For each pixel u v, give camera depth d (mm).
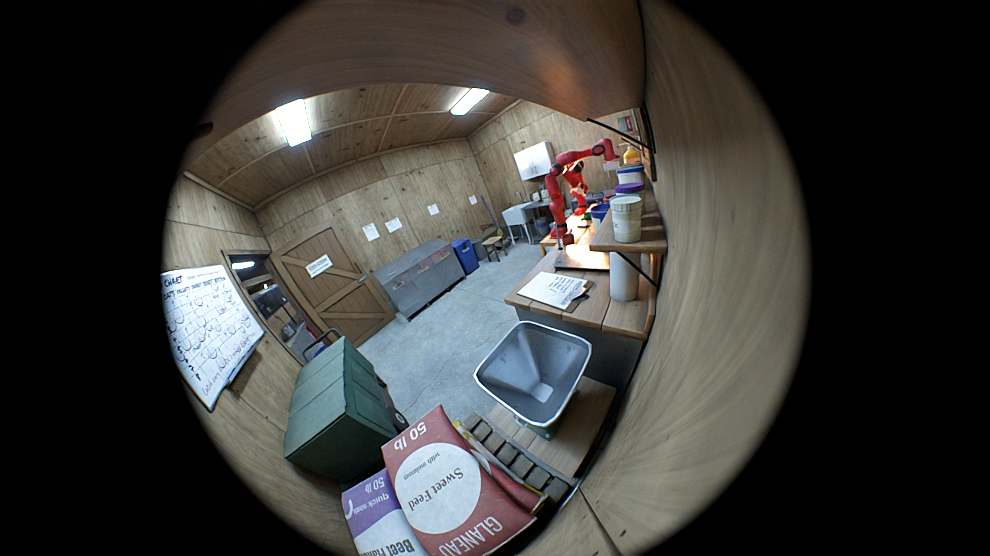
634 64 117
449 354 1829
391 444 560
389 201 2912
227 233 685
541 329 598
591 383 641
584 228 1290
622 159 2109
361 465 594
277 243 1696
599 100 275
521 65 136
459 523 234
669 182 225
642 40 62
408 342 2261
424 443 541
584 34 78
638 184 434
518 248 3892
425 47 78
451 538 180
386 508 314
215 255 479
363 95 1121
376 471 771
